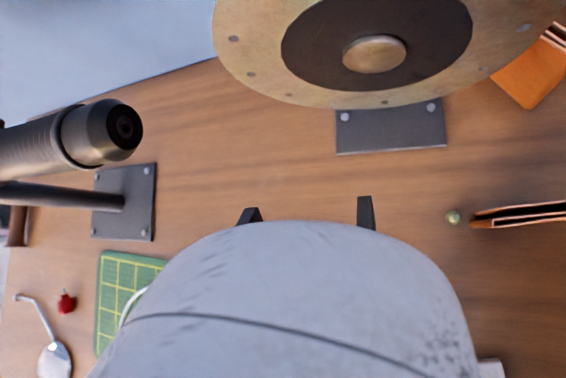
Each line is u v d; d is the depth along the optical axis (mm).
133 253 520
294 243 53
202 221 471
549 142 312
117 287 522
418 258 55
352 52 229
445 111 360
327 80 290
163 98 540
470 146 344
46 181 662
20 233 648
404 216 364
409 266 51
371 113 389
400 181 371
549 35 236
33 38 422
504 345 304
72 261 588
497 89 339
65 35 418
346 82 293
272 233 57
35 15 375
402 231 363
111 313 522
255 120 458
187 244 477
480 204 333
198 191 481
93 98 629
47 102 648
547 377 287
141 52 479
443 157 355
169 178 508
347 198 393
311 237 55
